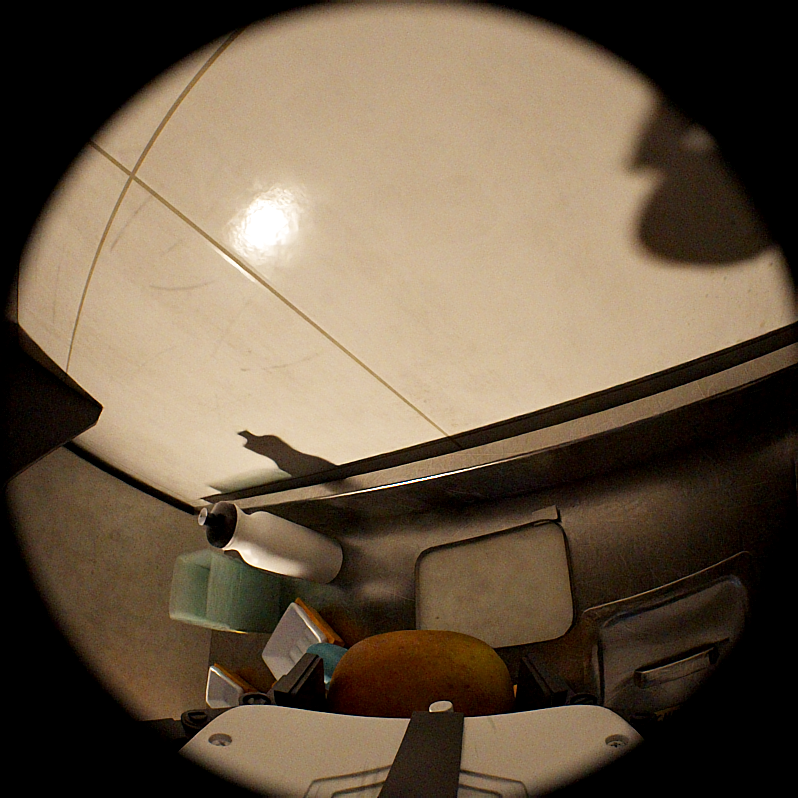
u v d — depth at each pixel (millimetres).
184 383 321
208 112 117
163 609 593
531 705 94
